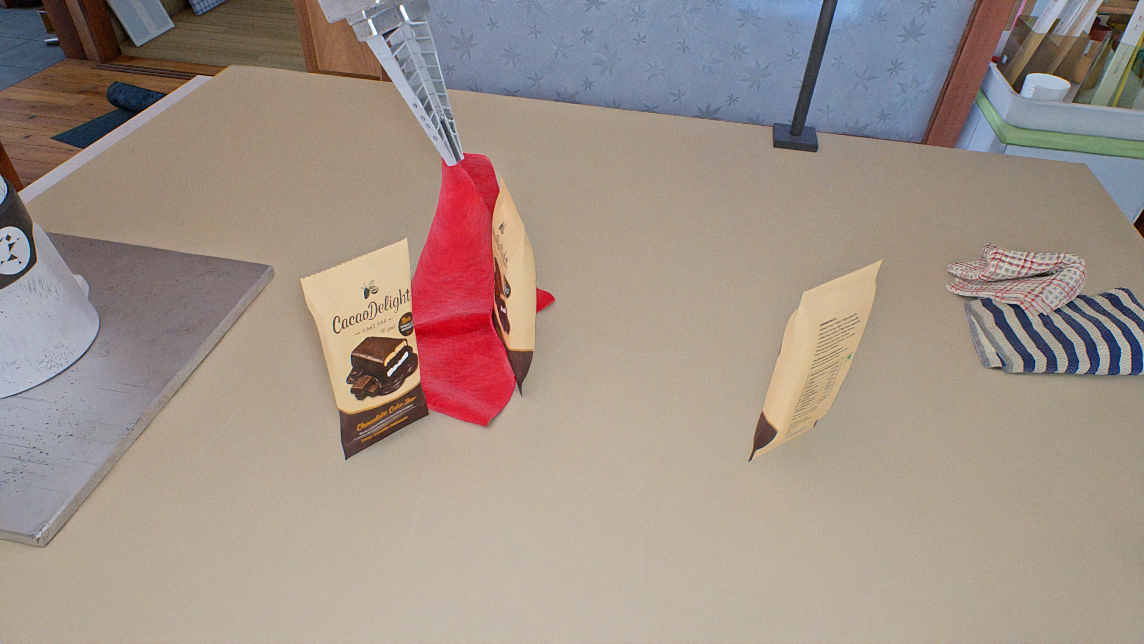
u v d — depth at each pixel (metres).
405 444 0.582
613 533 0.527
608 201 0.885
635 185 0.918
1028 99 1.163
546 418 0.610
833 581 0.505
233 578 0.488
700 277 0.773
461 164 0.569
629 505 0.546
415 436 0.589
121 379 0.605
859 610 0.489
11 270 0.556
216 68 3.223
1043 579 0.513
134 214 0.819
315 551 0.506
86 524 0.514
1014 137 1.188
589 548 0.517
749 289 0.761
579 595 0.489
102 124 2.763
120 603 0.471
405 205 0.858
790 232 0.849
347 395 0.521
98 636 0.454
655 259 0.795
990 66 1.271
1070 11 1.262
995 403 0.647
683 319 0.718
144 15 3.428
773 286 0.766
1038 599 0.501
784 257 0.809
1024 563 0.523
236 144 0.956
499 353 0.662
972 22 1.214
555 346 0.679
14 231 0.554
